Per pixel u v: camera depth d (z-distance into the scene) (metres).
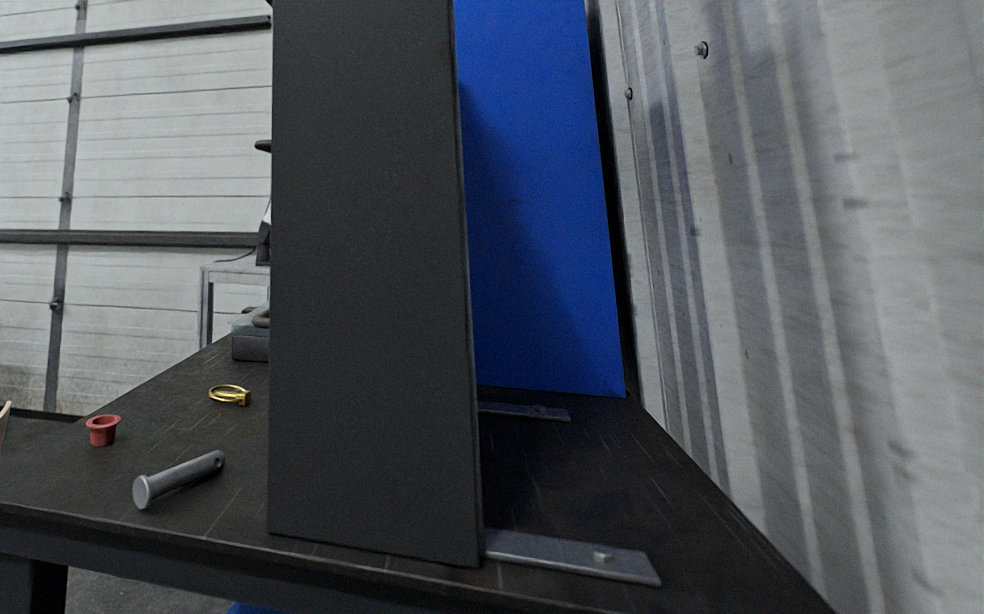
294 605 0.376
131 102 3.204
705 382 0.563
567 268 0.708
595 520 0.410
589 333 0.688
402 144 0.416
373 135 0.423
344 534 0.378
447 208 0.398
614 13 0.784
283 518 0.391
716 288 0.507
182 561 0.402
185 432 0.569
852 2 0.325
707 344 0.512
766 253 0.437
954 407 0.278
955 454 0.277
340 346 0.402
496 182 0.751
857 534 0.349
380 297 0.400
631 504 0.432
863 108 0.316
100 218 3.112
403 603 0.358
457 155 0.418
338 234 0.417
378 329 0.396
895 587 0.325
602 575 0.346
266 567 0.386
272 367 0.413
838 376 0.362
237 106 3.004
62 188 3.220
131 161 3.129
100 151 3.199
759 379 0.461
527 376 0.698
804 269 0.387
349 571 0.360
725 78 0.490
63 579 0.475
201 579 0.396
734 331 0.494
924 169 0.289
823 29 0.333
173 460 0.507
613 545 0.380
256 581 0.386
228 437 0.557
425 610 0.354
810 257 0.381
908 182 0.299
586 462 0.503
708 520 0.411
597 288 0.694
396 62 0.429
